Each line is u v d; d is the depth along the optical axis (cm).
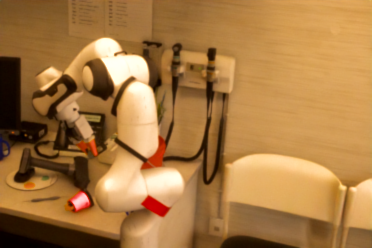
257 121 240.0
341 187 225.2
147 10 237.7
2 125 247.0
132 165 156.4
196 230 268.6
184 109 248.7
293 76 228.6
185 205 246.1
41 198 214.8
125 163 156.9
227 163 251.3
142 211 167.0
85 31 250.3
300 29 221.3
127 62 160.8
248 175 241.2
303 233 251.6
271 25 224.2
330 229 246.8
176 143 255.8
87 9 246.4
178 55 229.5
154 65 165.6
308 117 232.5
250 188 242.0
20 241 304.4
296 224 251.1
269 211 253.1
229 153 249.3
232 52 233.0
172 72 232.6
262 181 240.6
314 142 235.4
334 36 218.3
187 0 231.3
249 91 236.5
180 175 164.8
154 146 158.5
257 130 241.4
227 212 248.7
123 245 167.0
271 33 225.3
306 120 233.2
